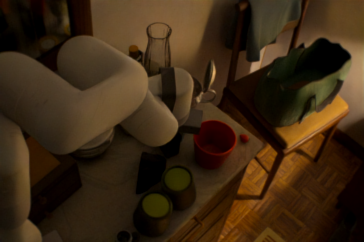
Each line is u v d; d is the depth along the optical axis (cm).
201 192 113.9
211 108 129.9
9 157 57.5
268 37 176.9
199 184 115.2
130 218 108.2
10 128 58.6
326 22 197.0
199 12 159.7
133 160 117.8
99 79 61.0
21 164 59.3
